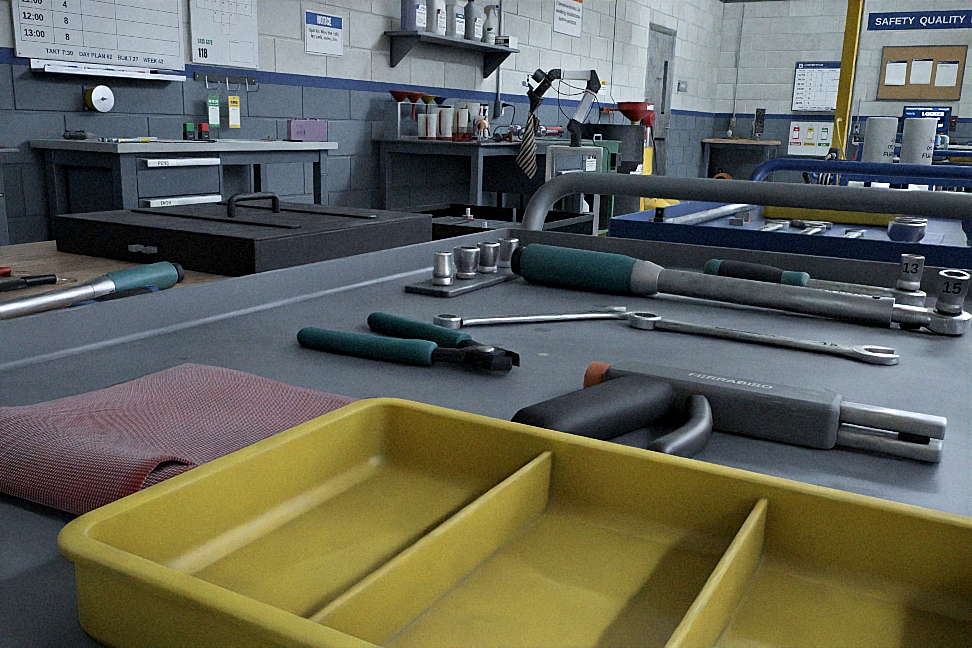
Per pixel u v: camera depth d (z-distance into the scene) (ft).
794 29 35.807
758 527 0.988
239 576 0.969
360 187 17.086
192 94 13.207
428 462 1.255
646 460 1.088
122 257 4.119
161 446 1.313
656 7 29.986
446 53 19.074
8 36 10.650
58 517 1.134
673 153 33.810
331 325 2.233
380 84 17.187
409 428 1.260
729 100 37.584
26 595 0.949
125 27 11.991
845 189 3.161
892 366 1.995
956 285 2.276
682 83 33.335
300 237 3.940
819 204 3.208
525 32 22.073
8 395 1.612
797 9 35.611
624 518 1.114
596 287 2.772
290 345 2.025
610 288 2.745
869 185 12.817
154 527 0.941
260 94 14.426
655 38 30.471
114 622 0.827
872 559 0.976
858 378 1.888
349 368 1.852
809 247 3.678
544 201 3.691
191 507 0.984
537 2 22.411
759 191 3.295
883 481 1.330
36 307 2.946
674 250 3.271
